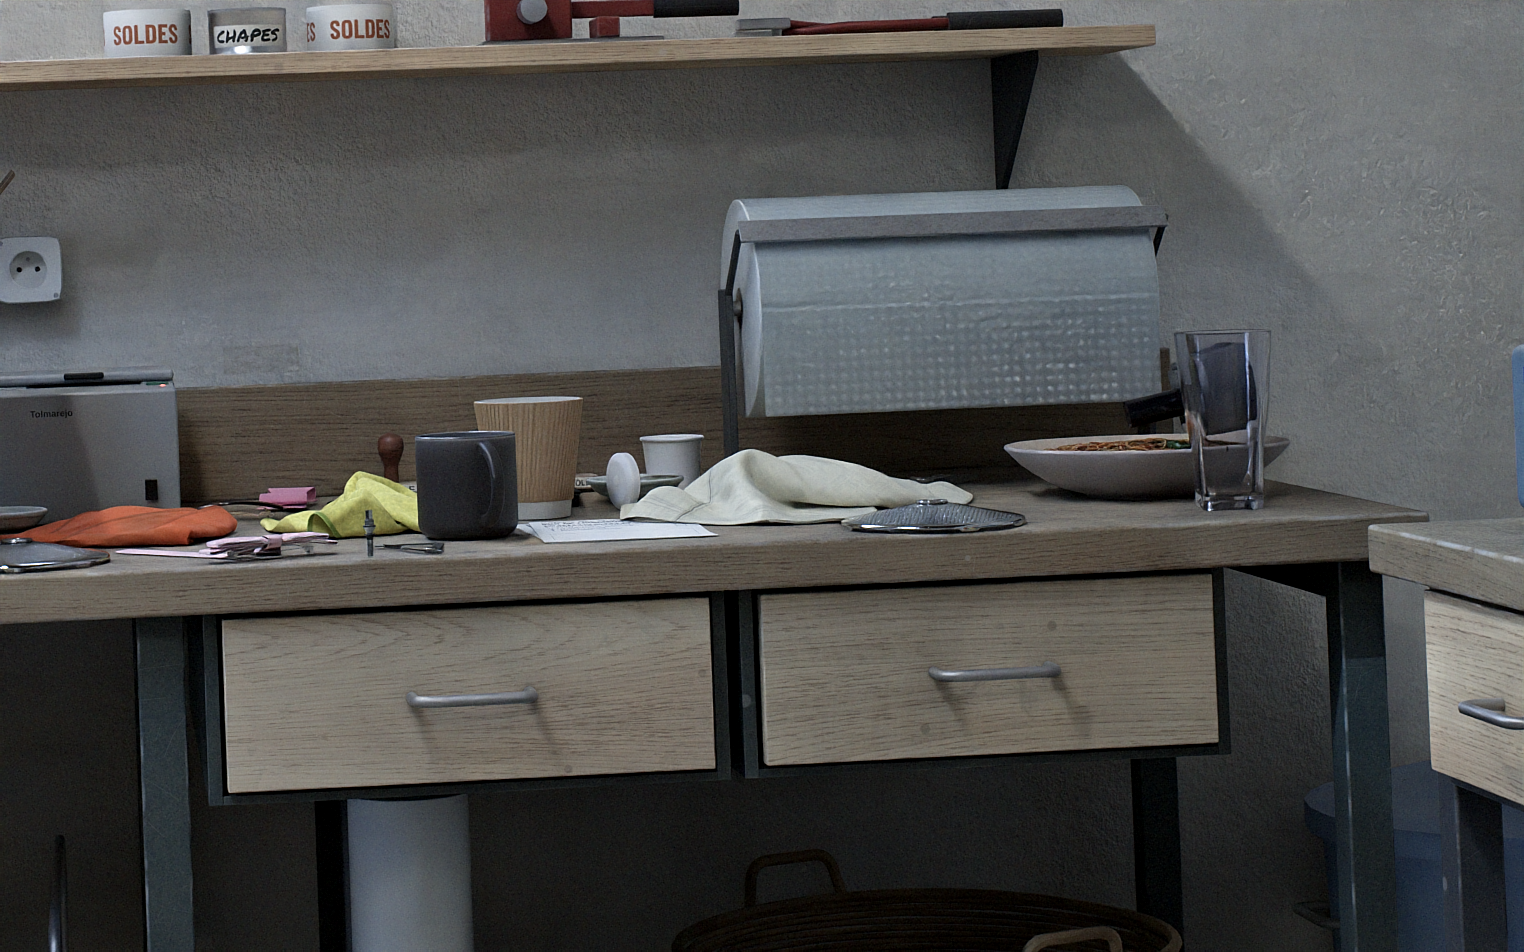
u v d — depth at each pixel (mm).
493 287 3830
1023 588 3091
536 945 3815
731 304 3598
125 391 3485
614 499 3455
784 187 3861
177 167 3804
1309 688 3896
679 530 3183
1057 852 3867
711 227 3853
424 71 3680
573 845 3821
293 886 3794
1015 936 3617
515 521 3199
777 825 3841
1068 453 3317
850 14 3873
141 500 3483
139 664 3052
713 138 3856
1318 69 3916
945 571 3074
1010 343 3541
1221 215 3902
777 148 3862
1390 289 3917
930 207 3584
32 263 3762
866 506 3308
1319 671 3898
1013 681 3088
